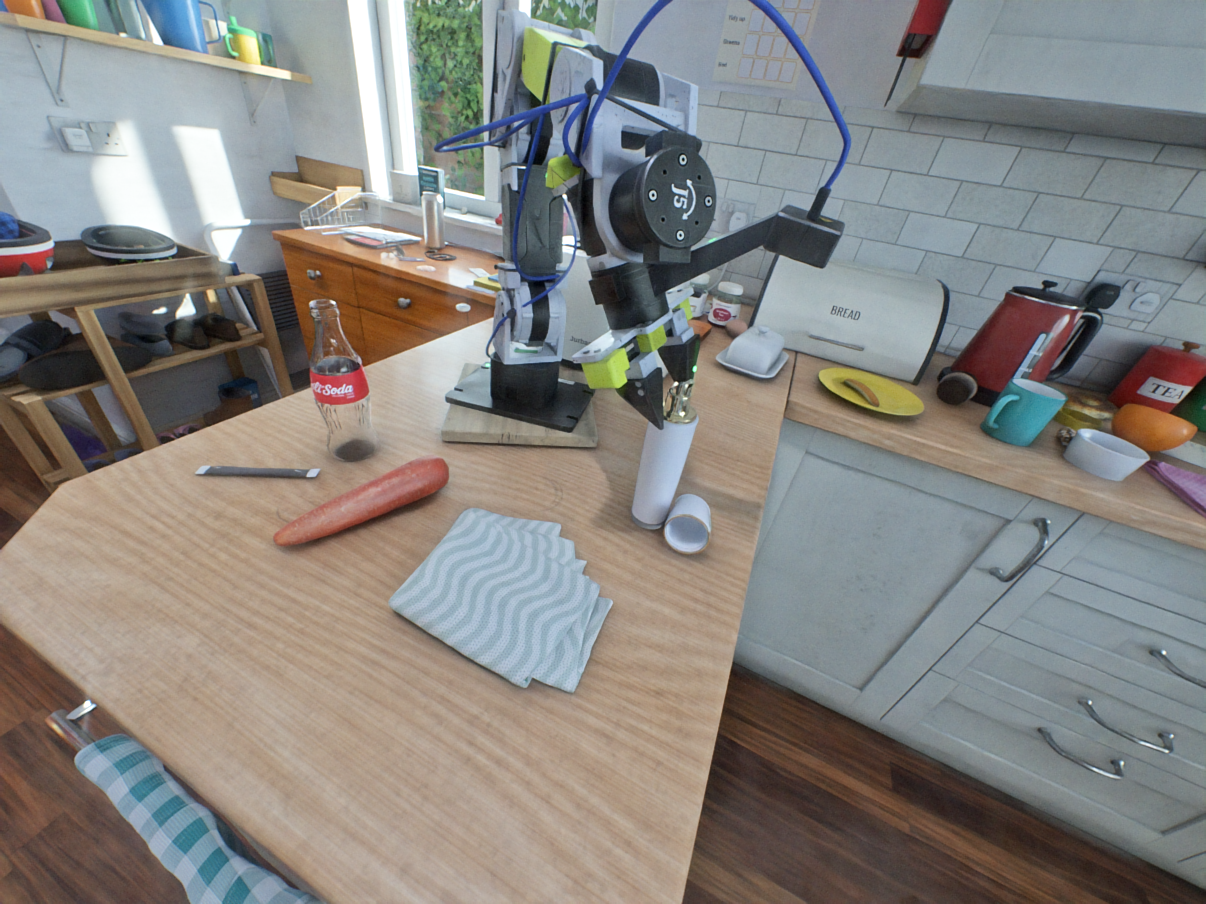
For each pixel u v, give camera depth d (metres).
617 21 1.159
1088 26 0.662
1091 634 0.816
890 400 0.853
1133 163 0.908
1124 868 1.030
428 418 0.588
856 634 1.031
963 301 1.122
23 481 1.510
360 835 0.242
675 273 0.333
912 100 0.878
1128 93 0.670
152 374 1.604
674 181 0.263
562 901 0.232
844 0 0.975
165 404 1.669
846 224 1.150
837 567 0.971
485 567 0.380
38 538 0.363
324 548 0.394
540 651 0.326
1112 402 1.029
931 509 0.832
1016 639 0.871
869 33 0.982
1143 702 0.825
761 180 1.182
